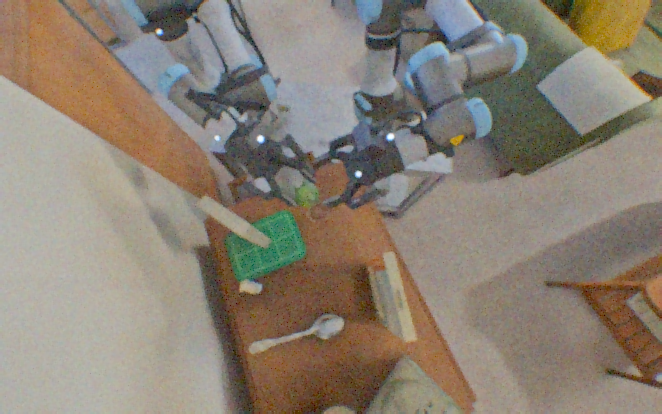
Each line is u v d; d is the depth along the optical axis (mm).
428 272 1219
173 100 391
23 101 332
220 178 1412
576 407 1031
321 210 606
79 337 280
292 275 558
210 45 1751
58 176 337
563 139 977
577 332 1120
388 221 1307
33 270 263
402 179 1222
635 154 1399
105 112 623
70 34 614
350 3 1856
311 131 812
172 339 422
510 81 1080
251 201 618
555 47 891
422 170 758
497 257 1235
